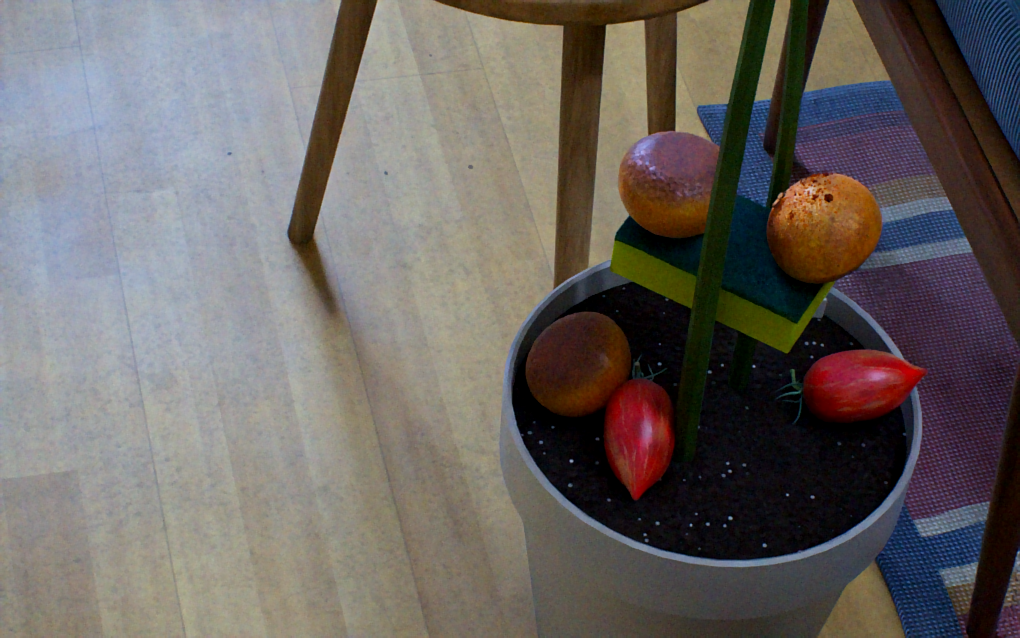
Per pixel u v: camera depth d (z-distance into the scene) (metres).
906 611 2.143
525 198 2.456
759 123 2.537
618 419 1.873
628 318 2.002
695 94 2.573
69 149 2.457
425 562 2.155
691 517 1.873
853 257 1.760
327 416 2.255
